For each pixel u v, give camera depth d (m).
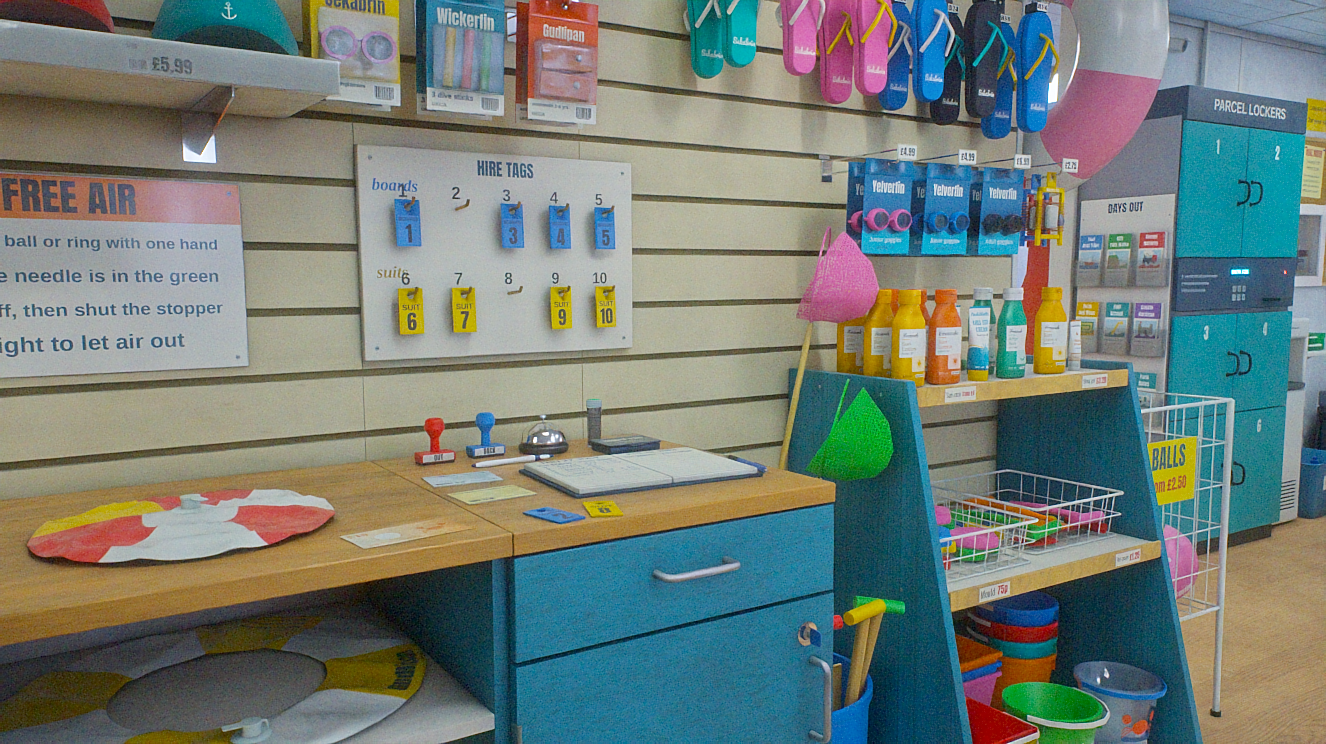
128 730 1.135
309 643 1.385
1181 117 3.889
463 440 1.705
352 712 1.167
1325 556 4.254
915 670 1.837
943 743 1.792
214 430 1.490
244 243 1.502
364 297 1.576
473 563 1.201
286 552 1.069
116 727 1.143
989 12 2.081
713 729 1.329
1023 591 1.894
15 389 1.364
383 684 1.245
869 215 1.922
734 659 1.339
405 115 1.603
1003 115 2.272
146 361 1.427
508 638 1.173
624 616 1.236
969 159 2.001
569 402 1.811
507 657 1.175
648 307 1.901
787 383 2.091
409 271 1.612
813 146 2.072
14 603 0.913
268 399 1.527
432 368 1.677
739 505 1.319
